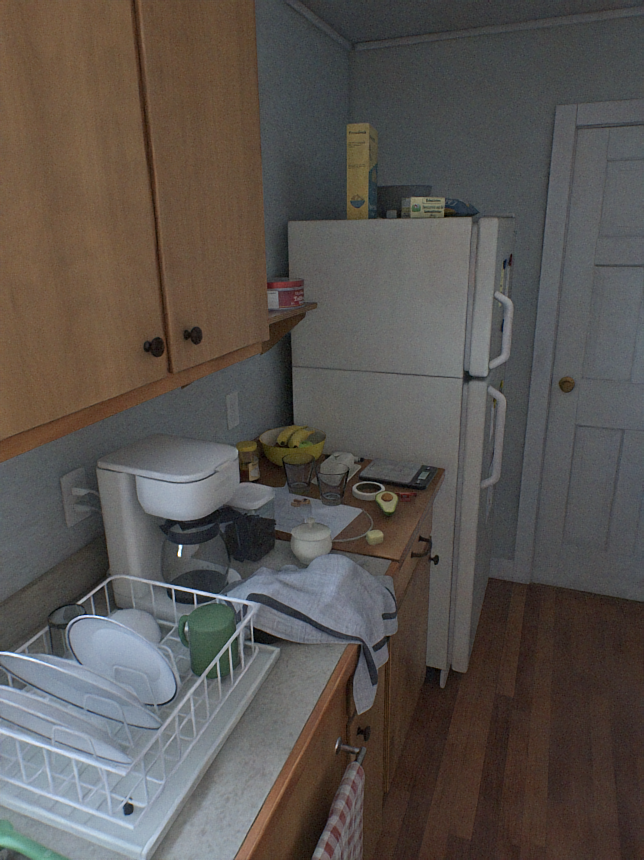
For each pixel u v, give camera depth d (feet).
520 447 9.049
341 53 8.057
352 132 6.139
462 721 6.979
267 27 6.149
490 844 5.592
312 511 5.510
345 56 8.200
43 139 2.384
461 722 6.965
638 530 8.803
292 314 5.818
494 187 8.147
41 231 2.419
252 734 3.102
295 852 3.245
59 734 2.864
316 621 3.785
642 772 6.292
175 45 3.087
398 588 5.191
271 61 6.296
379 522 5.289
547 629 8.527
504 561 9.655
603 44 7.258
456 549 6.801
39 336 2.461
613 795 6.046
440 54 7.920
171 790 2.787
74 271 2.602
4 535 3.732
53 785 2.823
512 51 7.618
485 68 7.780
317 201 7.789
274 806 2.716
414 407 6.449
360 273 6.238
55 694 3.057
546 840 5.619
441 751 6.587
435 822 5.807
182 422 5.420
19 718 2.829
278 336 6.418
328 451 6.990
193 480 3.594
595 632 8.447
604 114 7.416
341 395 6.722
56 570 4.083
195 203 3.386
